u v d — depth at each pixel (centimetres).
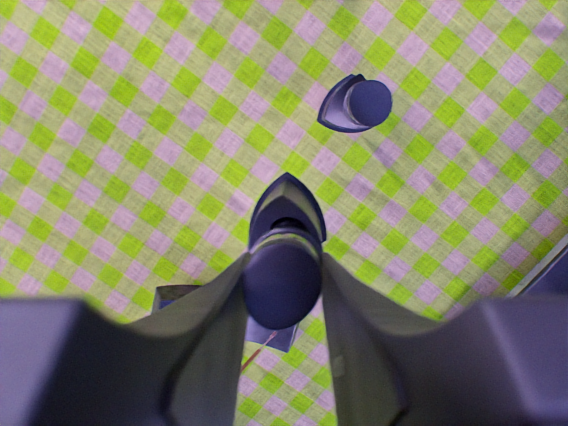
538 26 29.4
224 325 9.3
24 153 32.7
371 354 7.1
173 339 5.8
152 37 30.3
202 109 31.5
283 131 31.8
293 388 37.7
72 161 32.8
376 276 34.7
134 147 32.4
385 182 32.6
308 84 30.8
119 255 34.8
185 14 29.8
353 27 29.8
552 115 31.0
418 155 32.0
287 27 29.9
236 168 32.6
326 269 12.7
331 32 29.9
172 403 5.6
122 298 35.8
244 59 30.5
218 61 30.6
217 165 32.6
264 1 29.5
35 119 32.0
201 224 33.9
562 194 32.5
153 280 35.3
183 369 6.0
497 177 32.3
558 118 31.0
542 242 33.6
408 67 30.4
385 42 30.0
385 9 29.4
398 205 33.1
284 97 31.1
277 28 29.9
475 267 34.3
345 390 10.0
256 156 32.3
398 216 33.3
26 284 35.7
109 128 32.0
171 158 32.5
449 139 31.6
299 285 11.8
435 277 34.6
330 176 32.6
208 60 30.6
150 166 32.7
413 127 31.5
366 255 34.2
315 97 31.1
